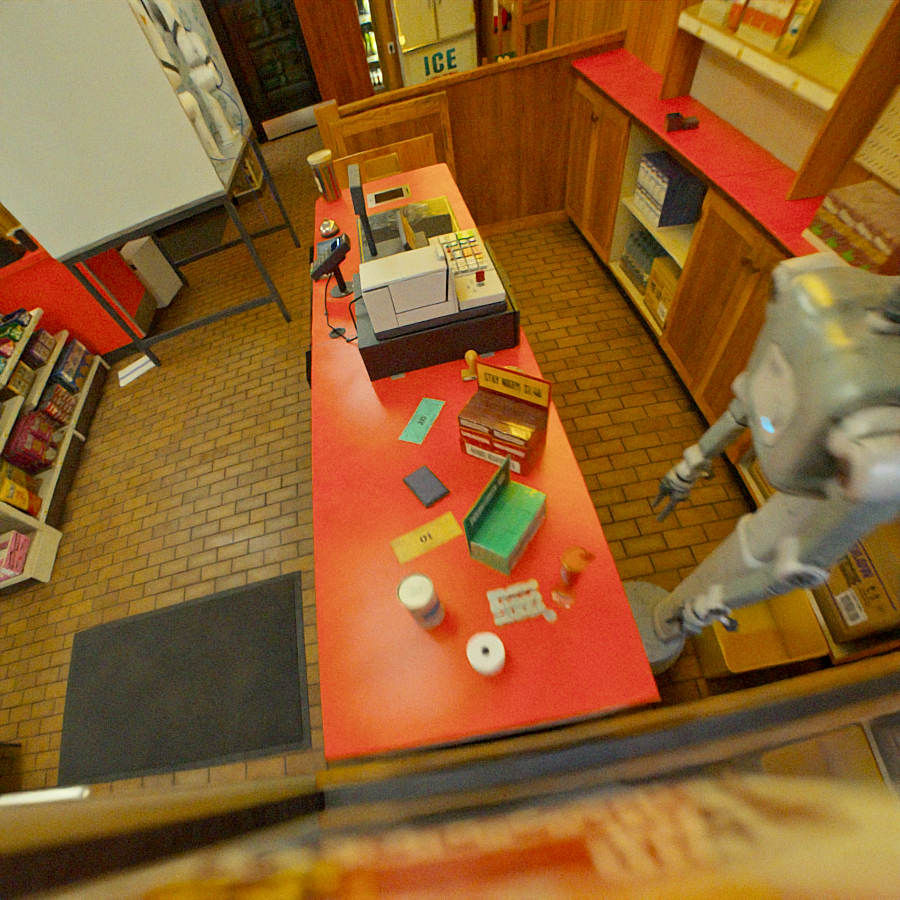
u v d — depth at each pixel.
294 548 2.010
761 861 0.123
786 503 0.705
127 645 1.967
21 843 0.342
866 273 0.394
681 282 1.660
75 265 2.073
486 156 2.271
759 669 1.465
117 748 1.780
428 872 0.196
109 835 0.403
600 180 2.025
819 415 0.396
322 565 0.862
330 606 0.825
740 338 1.427
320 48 3.111
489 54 3.817
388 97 1.919
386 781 0.937
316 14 2.952
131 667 1.918
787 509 0.703
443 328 0.925
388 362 0.990
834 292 0.390
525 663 0.728
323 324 1.169
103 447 2.596
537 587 0.767
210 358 2.735
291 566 1.976
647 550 1.734
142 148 1.652
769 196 1.169
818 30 1.062
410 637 0.777
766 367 0.498
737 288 1.348
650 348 2.138
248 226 3.529
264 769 1.656
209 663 1.856
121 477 2.440
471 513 0.694
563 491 0.836
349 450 0.963
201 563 2.075
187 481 2.310
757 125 1.285
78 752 1.805
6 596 2.272
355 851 0.276
